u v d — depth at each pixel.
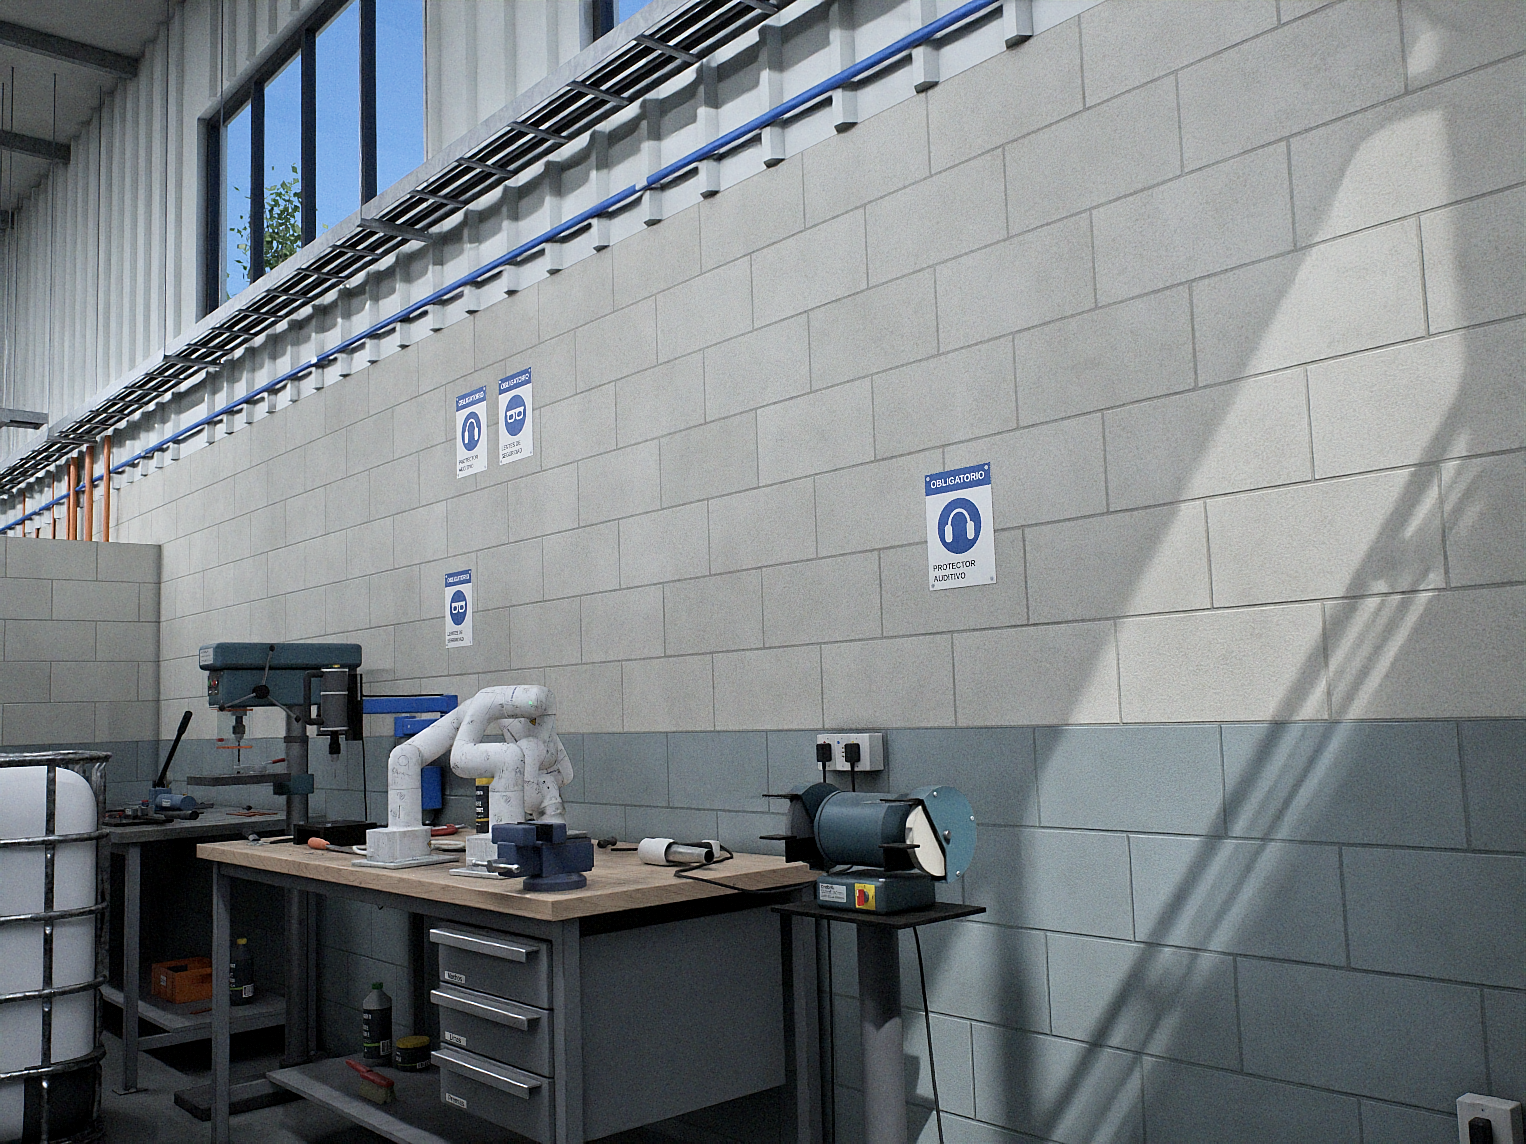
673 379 3.527
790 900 3.016
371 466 4.903
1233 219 2.319
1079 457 2.543
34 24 6.938
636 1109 2.677
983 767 2.690
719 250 3.401
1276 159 2.263
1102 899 2.466
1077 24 2.586
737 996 2.879
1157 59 2.447
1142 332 2.449
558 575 3.914
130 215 7.248
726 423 3.352
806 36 3.181
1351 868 2.120
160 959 6.087
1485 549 1.988
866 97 3.019
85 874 3.775
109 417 6.980
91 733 6.430
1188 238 2.385
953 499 2.775
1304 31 2.234
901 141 2.930
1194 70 2.389
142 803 6.072
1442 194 2.055
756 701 3.224
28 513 8.669
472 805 4.244
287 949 4.535
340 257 4.682
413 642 4.595
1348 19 2.178
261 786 5.589
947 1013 2.736
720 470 3.363
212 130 6.563
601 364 3.787
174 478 6.604
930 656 2.808
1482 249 2.007
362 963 4.799
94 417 6.950
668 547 3.515
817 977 3.028
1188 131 2.393
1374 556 2.112
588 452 3.820
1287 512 2.224
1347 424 2.153
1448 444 2.034
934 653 2.800
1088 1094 2.473
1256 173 2.290
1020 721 2.624
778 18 3.255
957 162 2.805
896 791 2.866
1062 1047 2.520
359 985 4.810
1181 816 2.350
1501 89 1.996
